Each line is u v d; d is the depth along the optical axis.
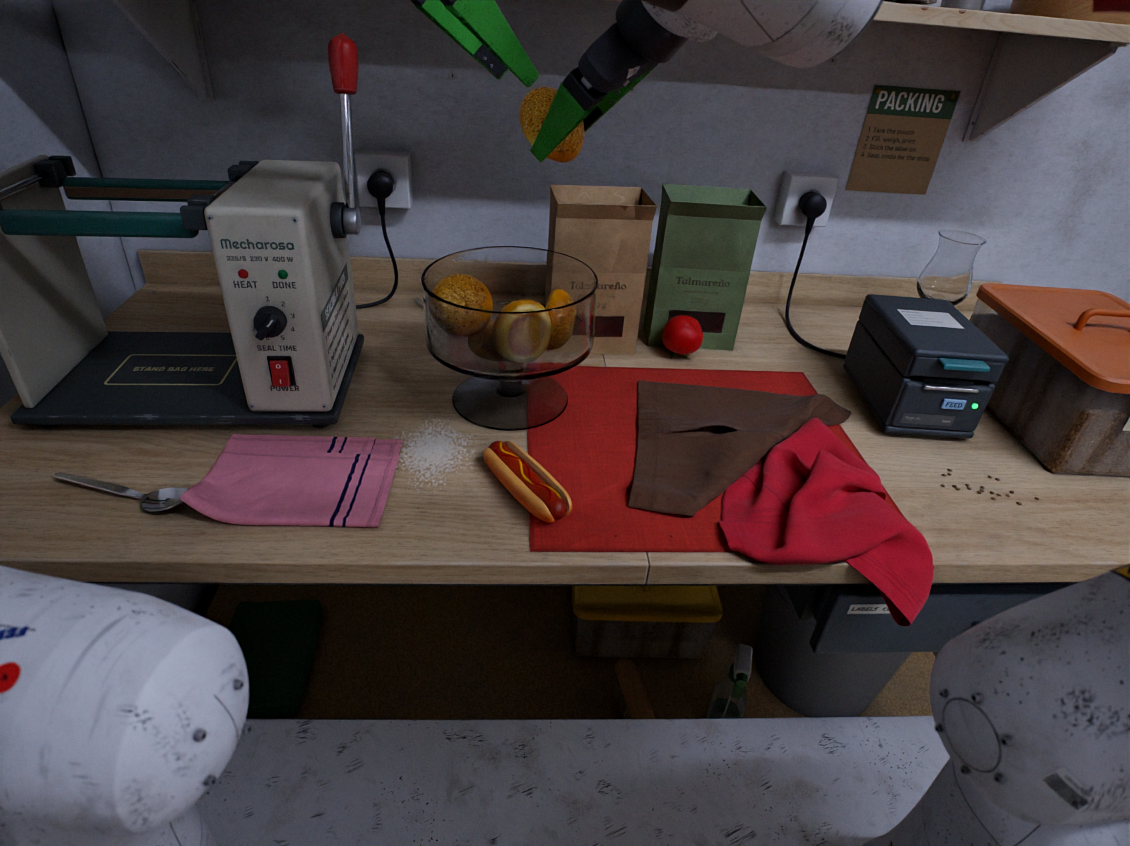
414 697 1.298
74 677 0.281
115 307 1.151
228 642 0.334
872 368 0.953
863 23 0.408
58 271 0.853
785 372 1.049
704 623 1.411
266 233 0.706
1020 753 0.315
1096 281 1.302
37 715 0.273
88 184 0.817
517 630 1.445
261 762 0.637
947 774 0.469
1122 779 0.297
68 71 1.008
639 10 0.518
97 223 0.716
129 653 0.293
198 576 0.666
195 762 0.298
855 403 0.986
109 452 0.788
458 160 1.116
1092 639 0.315
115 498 0.723
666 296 1.052
